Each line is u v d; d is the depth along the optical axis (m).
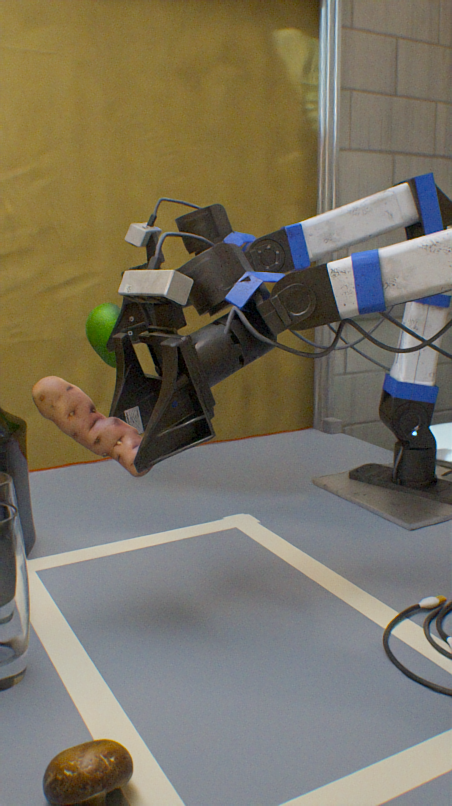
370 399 2.707
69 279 1.149
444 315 0.983
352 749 0.514
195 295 0.709
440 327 0.986
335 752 0.511
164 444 0.644
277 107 1.273
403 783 0.478
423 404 1.001
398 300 0.664
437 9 2.514
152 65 1.146
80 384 1.191
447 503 0.987
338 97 1.292
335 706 0.564
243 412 1.359
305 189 1.334
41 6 1.047
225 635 0.672
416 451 1.019
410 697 0.574
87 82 1.103
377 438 2.763
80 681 0.600
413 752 0.509
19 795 0.470
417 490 1.018
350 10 2.343
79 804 0.463
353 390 2.659
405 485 1.039
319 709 0.561
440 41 2.547
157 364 0.714
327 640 0.662
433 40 2.531
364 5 2.365
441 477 1.104
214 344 0.682
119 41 1.114
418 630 0.676
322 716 0.552
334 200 1.331
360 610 0.716
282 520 0.958
